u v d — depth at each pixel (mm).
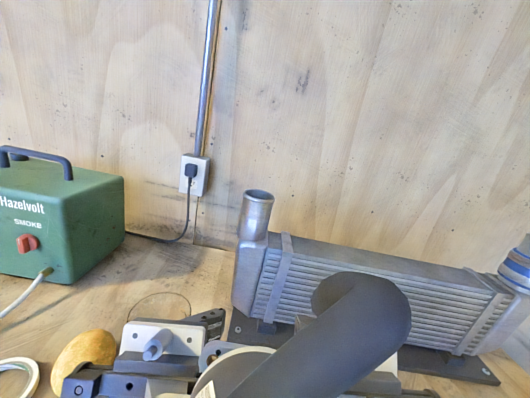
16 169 495
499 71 609
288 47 597
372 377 108
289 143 684
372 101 640
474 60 601
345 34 585
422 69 610
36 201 416
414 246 805
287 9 568
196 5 568
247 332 468
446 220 768
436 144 679
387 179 720
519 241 792
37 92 645
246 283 438
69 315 437
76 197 450
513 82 618
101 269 561
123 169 721
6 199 415
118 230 619
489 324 472
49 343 385
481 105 640
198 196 687
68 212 436
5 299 440
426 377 476
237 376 76
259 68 615
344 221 774
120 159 710
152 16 578
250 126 668
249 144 687
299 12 570
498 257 817
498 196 735
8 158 493
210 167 714
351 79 621
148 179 732
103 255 575
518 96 630
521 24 572
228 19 577
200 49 602
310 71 616
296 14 571
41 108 660
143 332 116
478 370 503
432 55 598
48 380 339
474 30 578
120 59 613
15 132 685
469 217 762
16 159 536
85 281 518
